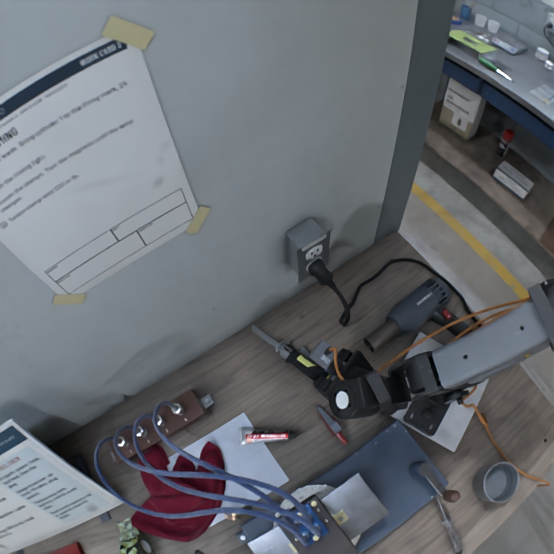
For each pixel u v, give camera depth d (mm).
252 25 310
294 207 589
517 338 401
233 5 282
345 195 651
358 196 680
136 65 278
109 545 579
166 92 319
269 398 731
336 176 591
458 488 595
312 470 650
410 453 621
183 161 396
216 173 439
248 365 770
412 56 463
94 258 417
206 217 488
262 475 652
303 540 352
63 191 326
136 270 480
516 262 1829
